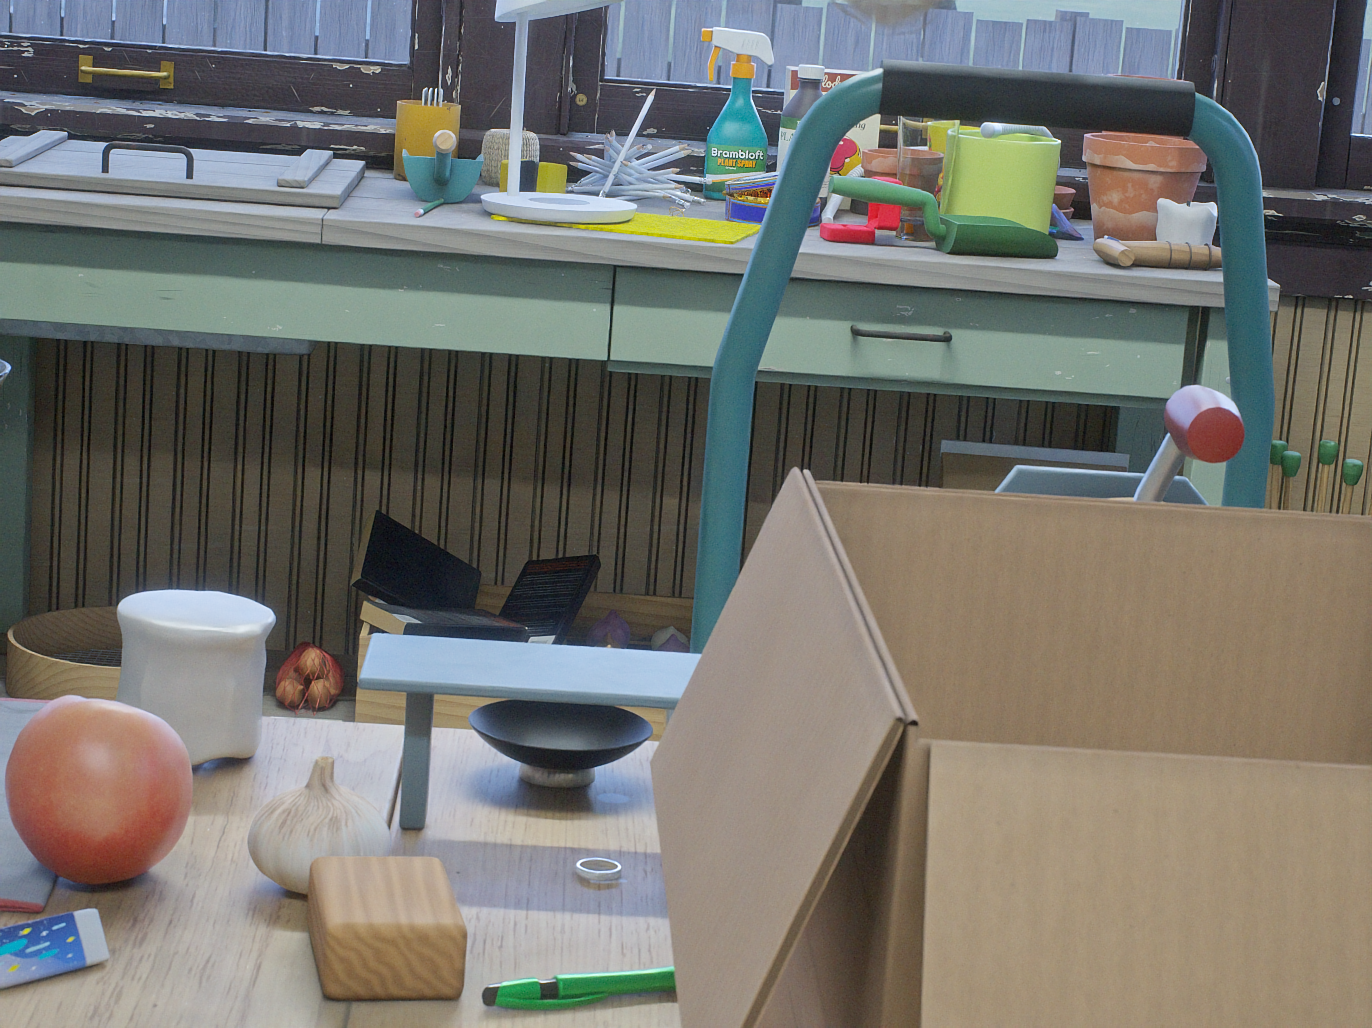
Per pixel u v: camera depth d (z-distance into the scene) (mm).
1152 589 1064
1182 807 740
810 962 925
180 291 3466
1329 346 4117
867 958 788
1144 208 3683
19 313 3465
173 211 3416
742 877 832
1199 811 740
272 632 4156
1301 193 4016
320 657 3792
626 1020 1146
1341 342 4116
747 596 1022
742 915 810
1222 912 736
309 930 1200
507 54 3998
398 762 1453
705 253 3445
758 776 871
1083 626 1066
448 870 1301
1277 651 1071
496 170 3882
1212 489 3547
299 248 3459
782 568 980
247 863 1290
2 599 4042
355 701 3861
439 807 1386
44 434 4088
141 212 3415
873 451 4128
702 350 3499
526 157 3884
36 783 1217
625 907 1271
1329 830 742
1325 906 738
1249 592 1066
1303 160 4061
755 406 4111
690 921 876
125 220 3416
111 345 4065
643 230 3499
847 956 831
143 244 3453
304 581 4142
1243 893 737
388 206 3582
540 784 1428
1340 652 1072
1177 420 1231
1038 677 1069
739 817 872
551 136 4000
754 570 1031
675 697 1311
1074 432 4131
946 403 4117
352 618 4156
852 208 3900
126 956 1172
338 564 4139
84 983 1141
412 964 1141
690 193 3990
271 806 1250
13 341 3969
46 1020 1103
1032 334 3507
